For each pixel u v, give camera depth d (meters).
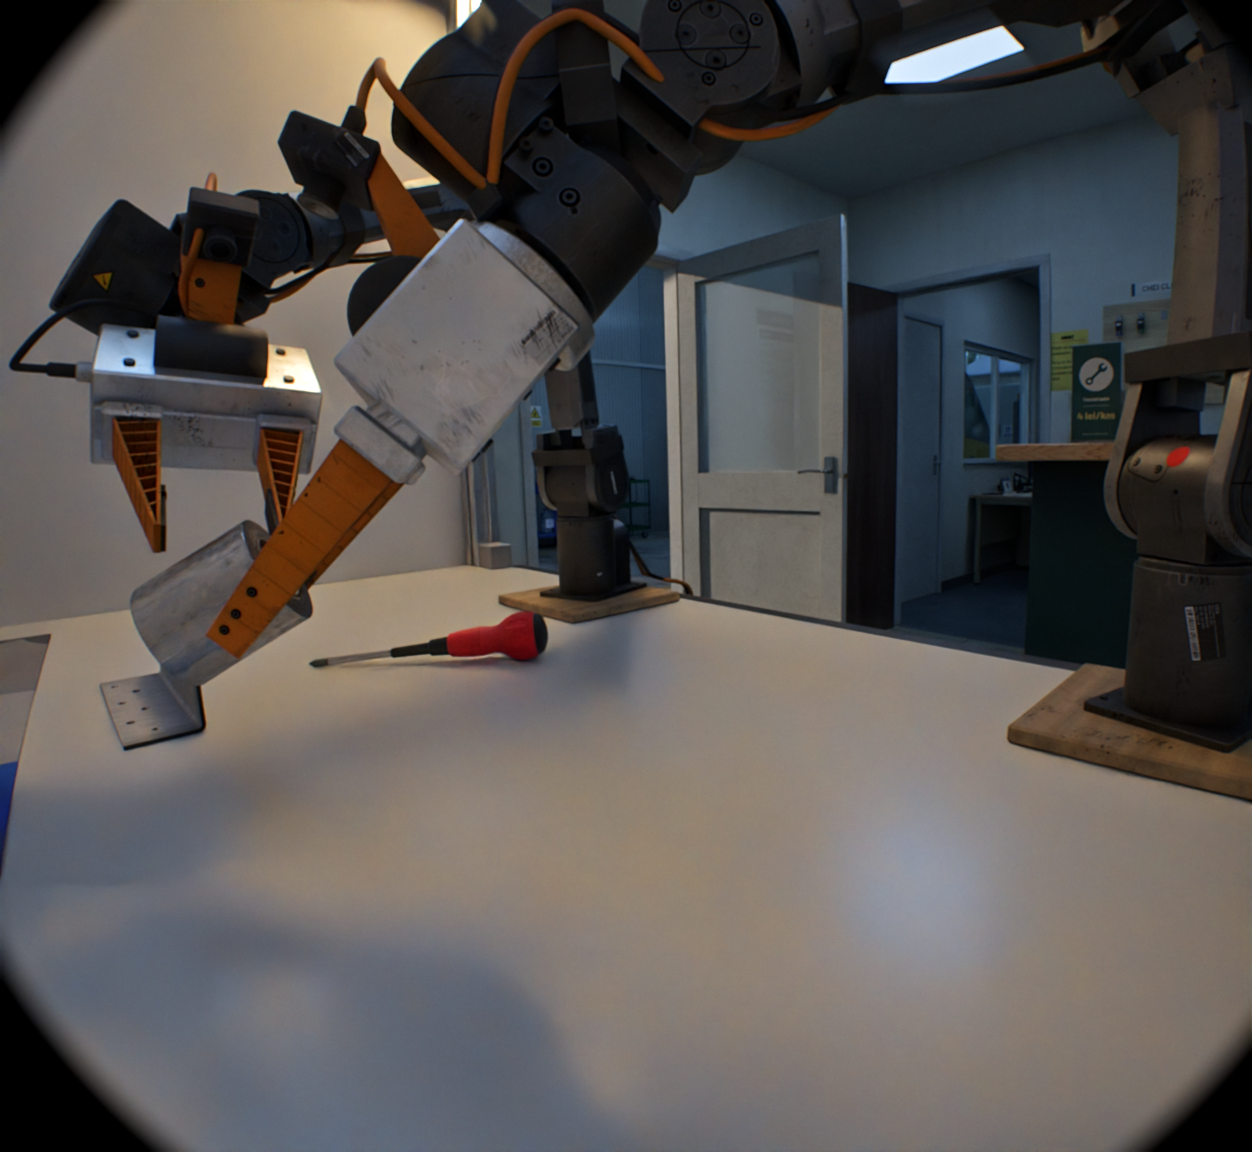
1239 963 0.172
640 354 10.154
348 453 0.221
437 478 1.032
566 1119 0.147
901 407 4.145
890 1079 0.154
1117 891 0.219
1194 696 0.314
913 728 0.378
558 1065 0.164
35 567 0.699
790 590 3.023
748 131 0.267
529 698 0.447
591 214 0.256
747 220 3.557
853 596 3.945
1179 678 0.318
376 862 0.258
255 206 0.339
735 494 3.165
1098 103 2.761
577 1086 0.157
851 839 0.268
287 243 0.427
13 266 0.651
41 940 0.193
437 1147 0.138
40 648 0.577
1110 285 3.069
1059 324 3.282
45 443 0.697
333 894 0.237
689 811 0.296
